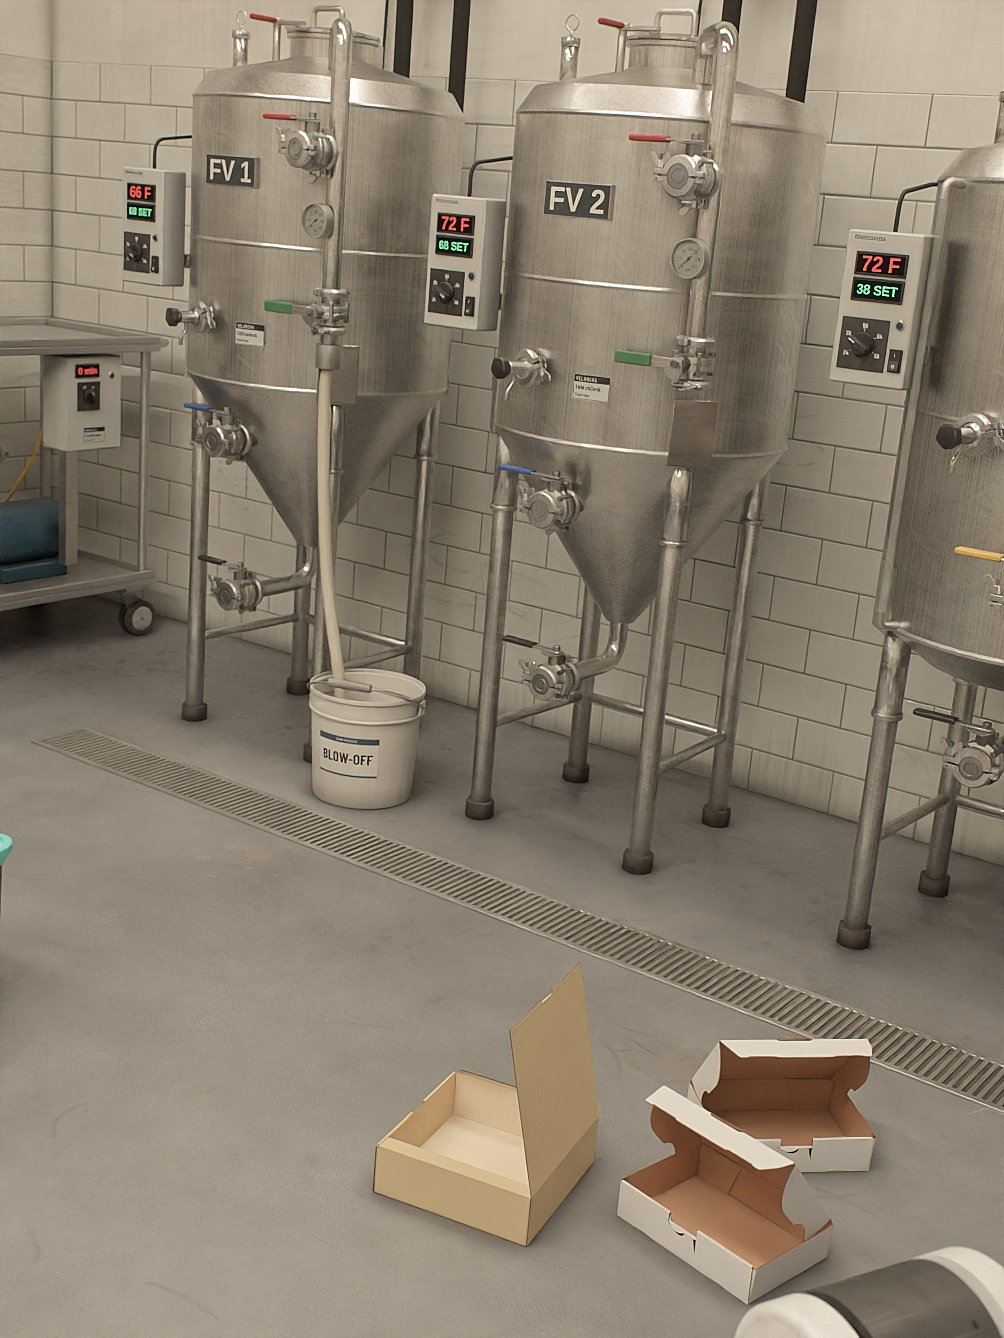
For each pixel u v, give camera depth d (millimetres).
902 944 3004
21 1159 2144
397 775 3438
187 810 3350
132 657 4360
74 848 3120
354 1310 1909
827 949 2956
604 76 2950
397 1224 2072
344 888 3041
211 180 3396
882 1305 1247
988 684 2706
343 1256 2002
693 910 3073
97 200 4626
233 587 3612
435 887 3069
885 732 2859
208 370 3515
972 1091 2503
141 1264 1959
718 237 2877
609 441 2976
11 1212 2036
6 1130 2204
